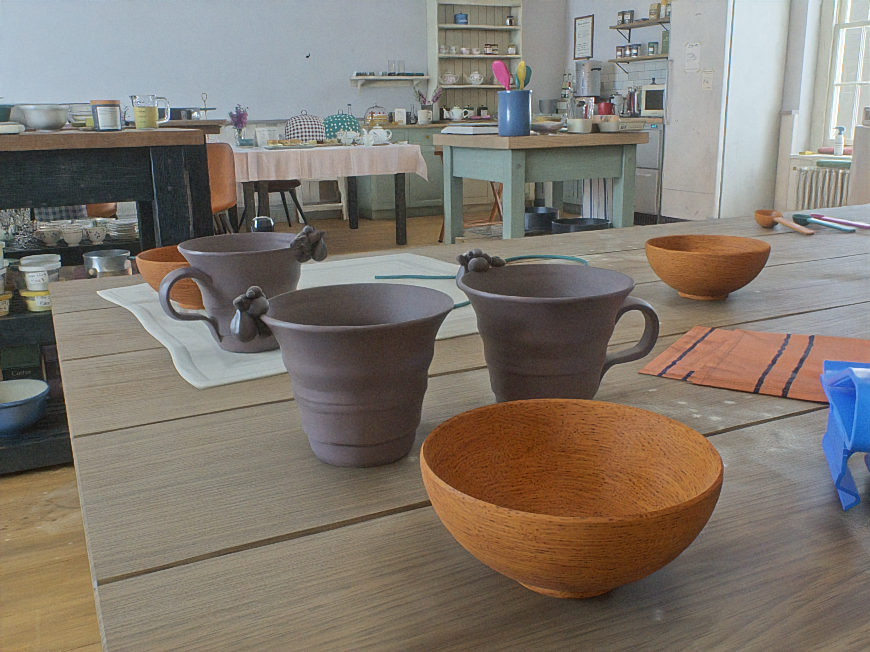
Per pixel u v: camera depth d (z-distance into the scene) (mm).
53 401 2656
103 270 2370
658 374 588
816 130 6257
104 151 2255
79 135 2174
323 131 6347
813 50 6143
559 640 298
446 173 3245
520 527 281
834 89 6108
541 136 2795
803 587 328
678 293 840
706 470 330
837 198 5798
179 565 355
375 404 427
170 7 6985
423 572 344
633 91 7449
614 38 8011
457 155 3168
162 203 2333
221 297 640
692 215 6469
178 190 2344
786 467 436
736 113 6147
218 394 568
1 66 6539
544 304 453
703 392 553
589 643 296
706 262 770
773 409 520
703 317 750
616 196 3069
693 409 523
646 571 295
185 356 653
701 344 657
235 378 597
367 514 394
